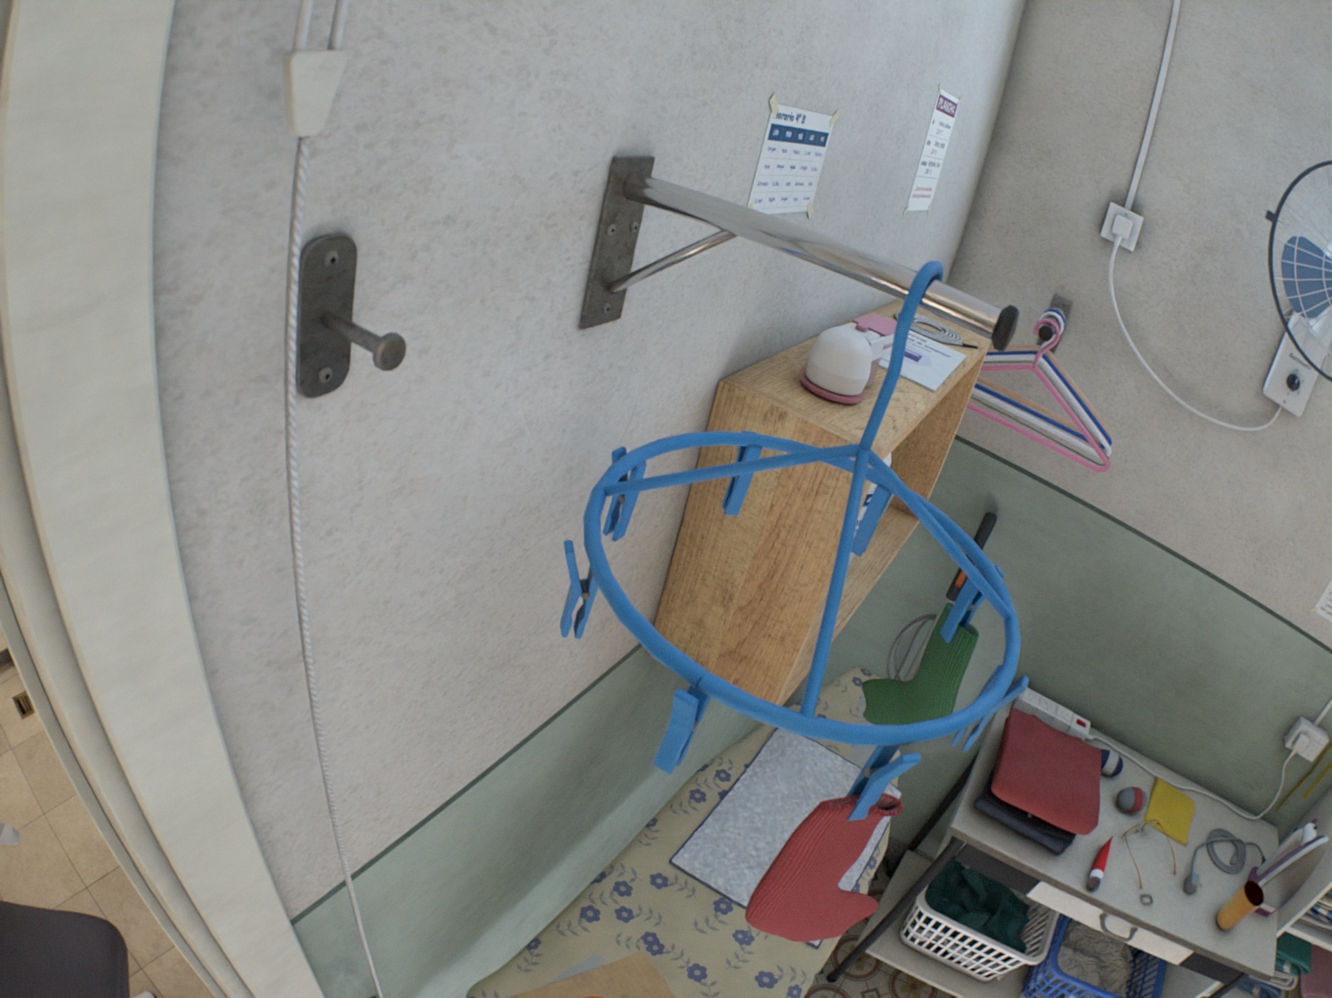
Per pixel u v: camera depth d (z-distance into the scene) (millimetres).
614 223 490
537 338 488
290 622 403
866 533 644
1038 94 1292
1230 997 1284
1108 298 1375
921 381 890
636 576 810
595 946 971
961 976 1670
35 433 210
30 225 175
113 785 313
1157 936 1198
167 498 282
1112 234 1291
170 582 298
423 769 606
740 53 516
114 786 314
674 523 832
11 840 894
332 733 478
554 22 357
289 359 288
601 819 1147
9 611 295
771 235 437
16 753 1644
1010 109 1340
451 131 344
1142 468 1448
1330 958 1236
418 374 411
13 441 212
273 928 470
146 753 314
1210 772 1522
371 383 383
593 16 377
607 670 864
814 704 390
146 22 173
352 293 339
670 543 849
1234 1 935
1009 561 1701
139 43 176
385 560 456
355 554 430
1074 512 1572
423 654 536
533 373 502
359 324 357
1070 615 1650
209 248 263
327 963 597
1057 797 1306
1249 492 1308
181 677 323
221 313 284
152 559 284
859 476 451
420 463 446
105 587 265
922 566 1834
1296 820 1379
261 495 349
